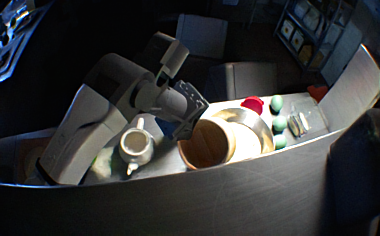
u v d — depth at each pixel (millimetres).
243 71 1084
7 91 910
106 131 228
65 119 208
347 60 1749
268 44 2626
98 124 209
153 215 135
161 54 282
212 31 1334
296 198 148
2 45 933
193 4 2566
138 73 228
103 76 227
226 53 2395
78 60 2155
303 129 796
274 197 149
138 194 142
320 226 133
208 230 132
